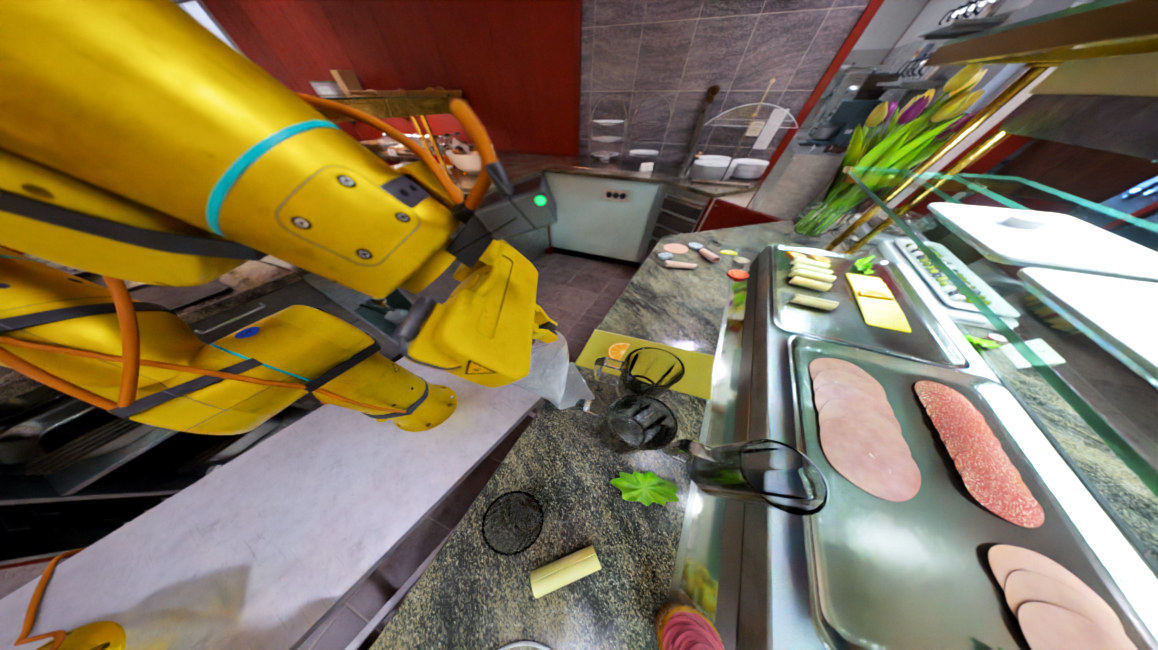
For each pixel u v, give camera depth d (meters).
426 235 0.138
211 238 0.130
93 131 0.080
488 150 0.115
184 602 0.390
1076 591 0.244
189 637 0.365
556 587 0.270
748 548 0.297
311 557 0.427
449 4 1.596
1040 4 1.378
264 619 0.377
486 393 0.656
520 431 1.222
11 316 0.197
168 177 0.091
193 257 0.138
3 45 0.067
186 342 0.264
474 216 0.139
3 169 0.095
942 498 0.304
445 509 0.996
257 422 0.287
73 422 0.768
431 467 0.528
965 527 0.284
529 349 0.197
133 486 0.811
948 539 0.276
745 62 1.357
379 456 0.544
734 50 1.337
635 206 1.813
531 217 0.135
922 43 2.424
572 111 1.833
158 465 0.955
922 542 0.275
